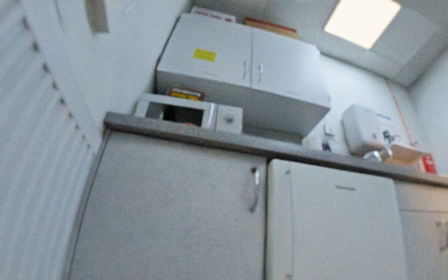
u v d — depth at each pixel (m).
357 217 0.675
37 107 0.219
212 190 0.662
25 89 0.190
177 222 0.595
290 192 0.668
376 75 2.359
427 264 0.682
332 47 2.160
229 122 0.973
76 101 0.311
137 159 0.655
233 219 0.633
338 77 2.098
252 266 0.579
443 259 0.708
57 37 0.222
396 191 0.820
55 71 0.238
